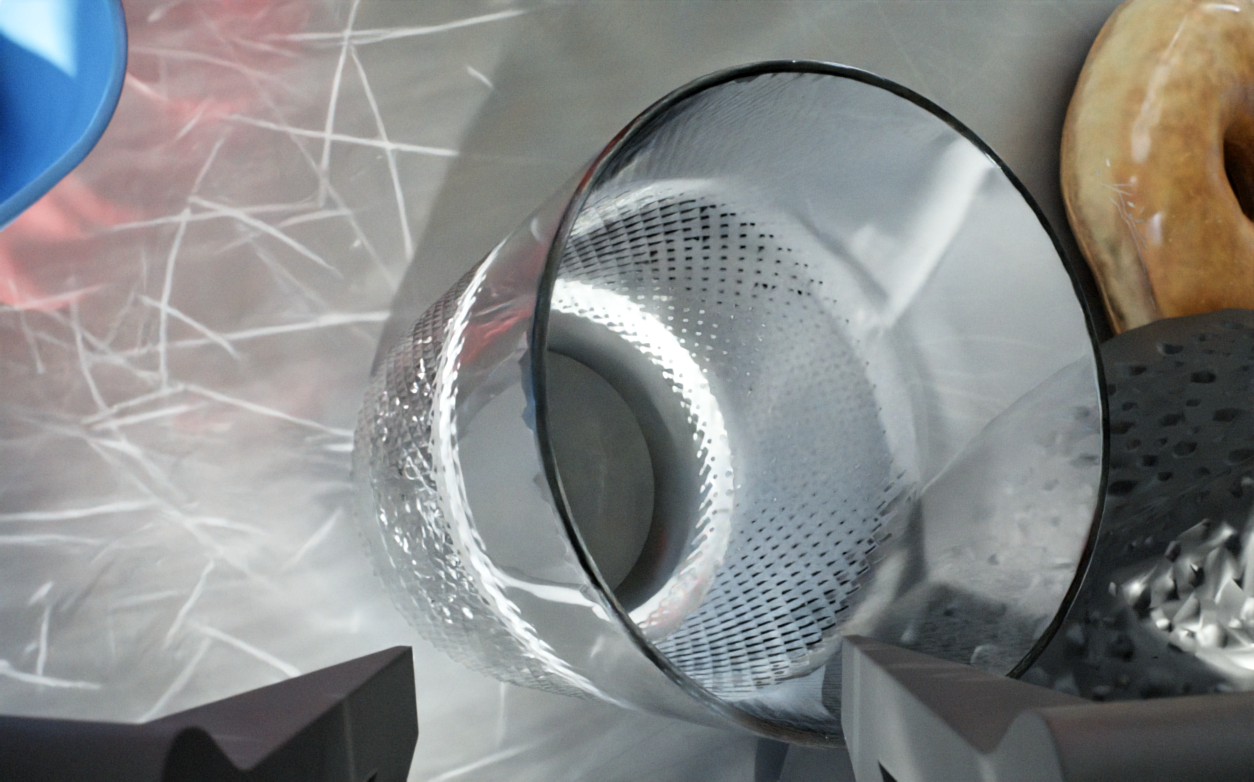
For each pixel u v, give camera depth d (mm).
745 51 355
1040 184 392
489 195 321
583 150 332
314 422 298
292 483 294
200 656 282
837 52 367
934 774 156
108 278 282
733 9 355
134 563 278
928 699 161
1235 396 319
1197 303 376
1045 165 393
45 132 203
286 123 302
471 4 324
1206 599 265
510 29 328
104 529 276
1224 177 383
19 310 273
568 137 331
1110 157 377
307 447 297
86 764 119
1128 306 382
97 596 274
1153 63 381
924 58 379
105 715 272
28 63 208
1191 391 324
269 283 297
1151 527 280
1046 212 391
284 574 292
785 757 338
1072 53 403
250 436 292
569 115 332
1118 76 382
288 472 294
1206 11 389
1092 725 124
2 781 117
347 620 296
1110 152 377
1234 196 383
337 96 308
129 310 283
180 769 122
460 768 303
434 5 320
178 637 280
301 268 300
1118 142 377
